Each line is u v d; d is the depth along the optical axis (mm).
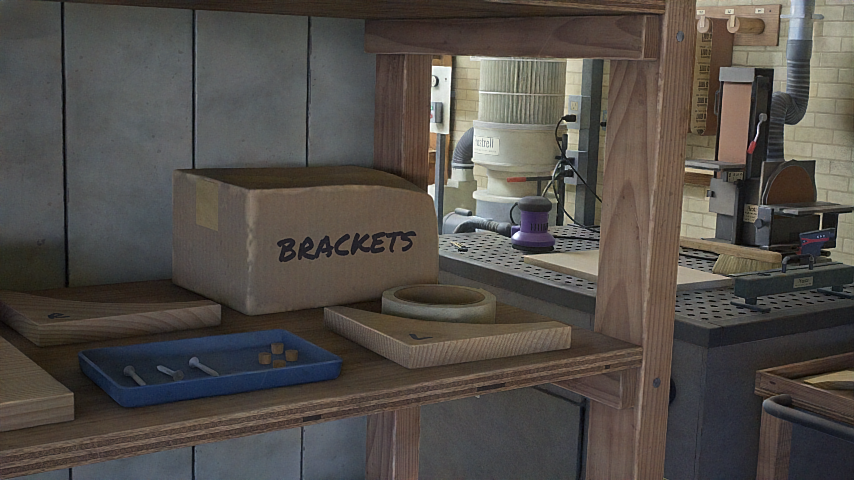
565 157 3577
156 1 1000
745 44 5319
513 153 5910
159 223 1205
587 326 2625
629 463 989
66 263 1161
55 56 1116
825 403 2097
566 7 865
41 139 1121
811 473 2601
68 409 719
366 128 1336
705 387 2340
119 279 1189
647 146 947
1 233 1112
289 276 1045
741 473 2452
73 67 1129
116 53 1151
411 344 870
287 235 1037
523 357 916
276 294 1039
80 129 1142
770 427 2220
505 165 5926
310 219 1049
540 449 2773
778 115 4849
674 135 949
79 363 855
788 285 2569
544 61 5881
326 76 1295
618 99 972
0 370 763
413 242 1126
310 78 1284
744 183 4702
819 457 2610
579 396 2642
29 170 1118
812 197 4714
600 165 6211
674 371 2407
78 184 1149
